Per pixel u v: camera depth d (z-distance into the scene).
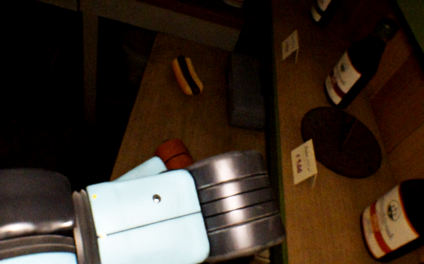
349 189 0.539
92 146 1.844
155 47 1.083
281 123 0.592
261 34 1.087
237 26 1.328
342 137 0.592
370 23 0.772
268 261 0.676
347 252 0.468
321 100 0.662
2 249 0.116
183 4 1.280
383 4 0.738
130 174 0.254
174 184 0.156
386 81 0.668
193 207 0.157
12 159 1.682
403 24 0.655
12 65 1.761
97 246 0.132
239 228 0.154
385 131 0.633
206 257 0.156
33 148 1.747
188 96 0.986
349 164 0.565
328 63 0.749
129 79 1.858
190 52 1.113
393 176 0.585
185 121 0.925
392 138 0.610
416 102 0.573
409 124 0.577
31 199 0.128
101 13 1.369
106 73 1.899
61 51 1.842
